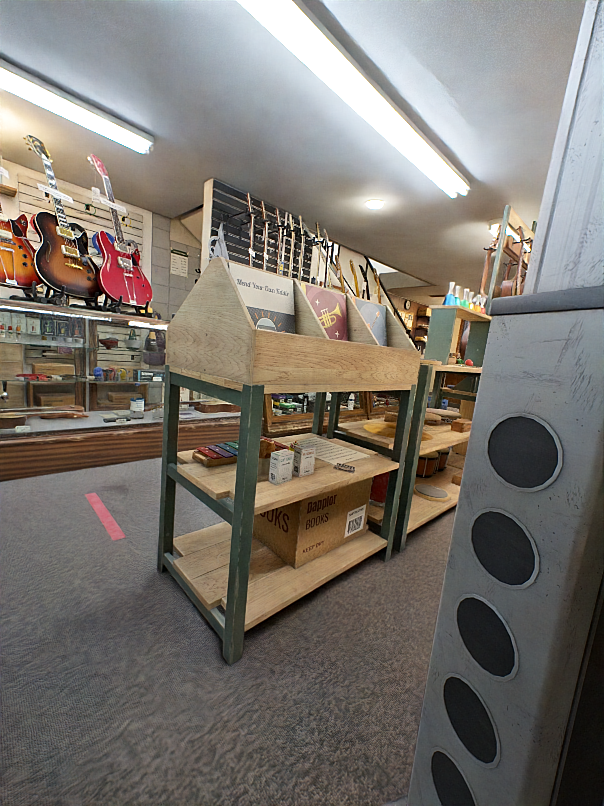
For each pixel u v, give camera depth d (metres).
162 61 1.733
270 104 1.946
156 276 3.979
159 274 3.997
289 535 1.202
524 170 2.356
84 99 2.084
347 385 1.052
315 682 0.903
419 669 0.972
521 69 1.584
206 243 3.007
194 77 1.811
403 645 1.045
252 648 0.982
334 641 1.033
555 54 1.501
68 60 1.801
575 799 0.316
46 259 2.023
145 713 0.795
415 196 2.853
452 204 2.937
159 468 2.218
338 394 1.759
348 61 1.559
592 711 0.299
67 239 2.127
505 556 0.301
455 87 1.711
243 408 0.831
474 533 0.330
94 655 0.921
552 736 0.283
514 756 0.292
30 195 3.134
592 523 0.249
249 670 0.917
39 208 3.177
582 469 0.249
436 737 0.369
